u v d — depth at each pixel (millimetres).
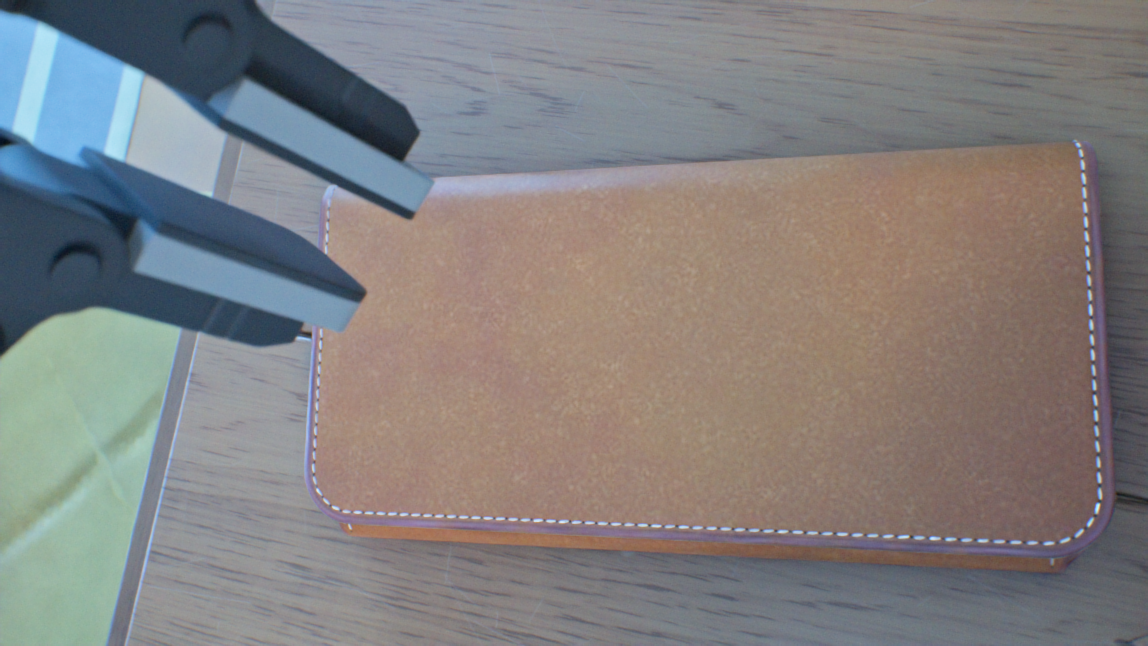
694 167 245
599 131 271
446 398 251
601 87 273
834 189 231
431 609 265
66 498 687
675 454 233
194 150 1229
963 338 219
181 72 101
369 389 257
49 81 1303
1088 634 222
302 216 293
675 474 232
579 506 237
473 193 257
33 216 98
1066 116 239
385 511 251
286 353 288
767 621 241
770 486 226
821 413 225
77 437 690
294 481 282
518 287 250
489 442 246
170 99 1251
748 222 236
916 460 218
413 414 253
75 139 1277
